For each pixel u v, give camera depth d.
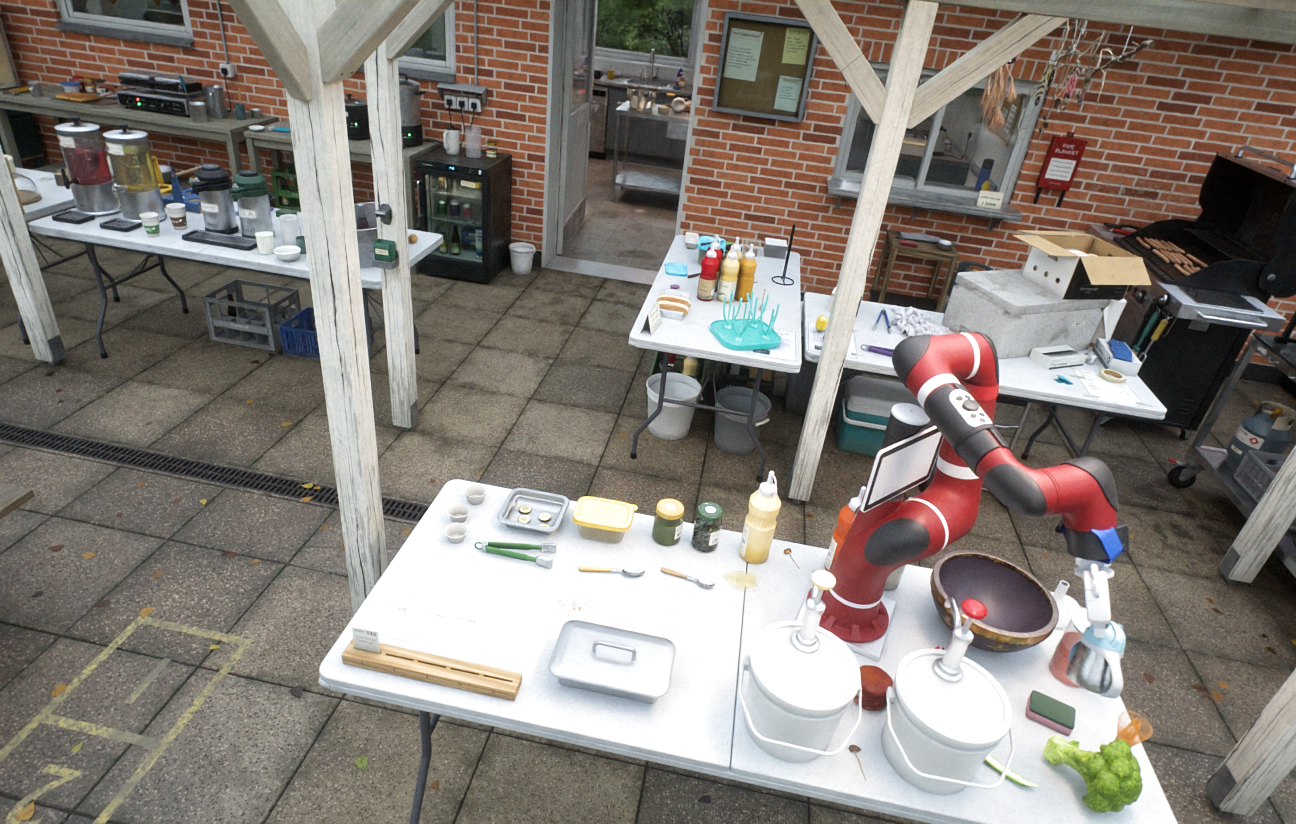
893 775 1.566
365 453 2.268
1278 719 2.179
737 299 3.729
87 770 2.142
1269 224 4.339
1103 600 1.303
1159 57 4.538
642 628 1.842
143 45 5.568
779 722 1.513
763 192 5.316
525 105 5.307
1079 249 3.676
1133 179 4.878
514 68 5.201
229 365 4.134
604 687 1.641
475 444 3.720
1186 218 4.935
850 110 5.008
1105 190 4.938
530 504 2.203
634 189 8.143
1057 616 1.821
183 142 5.887
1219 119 4.640
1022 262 5.248
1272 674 2.924
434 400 4.035
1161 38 4.492
